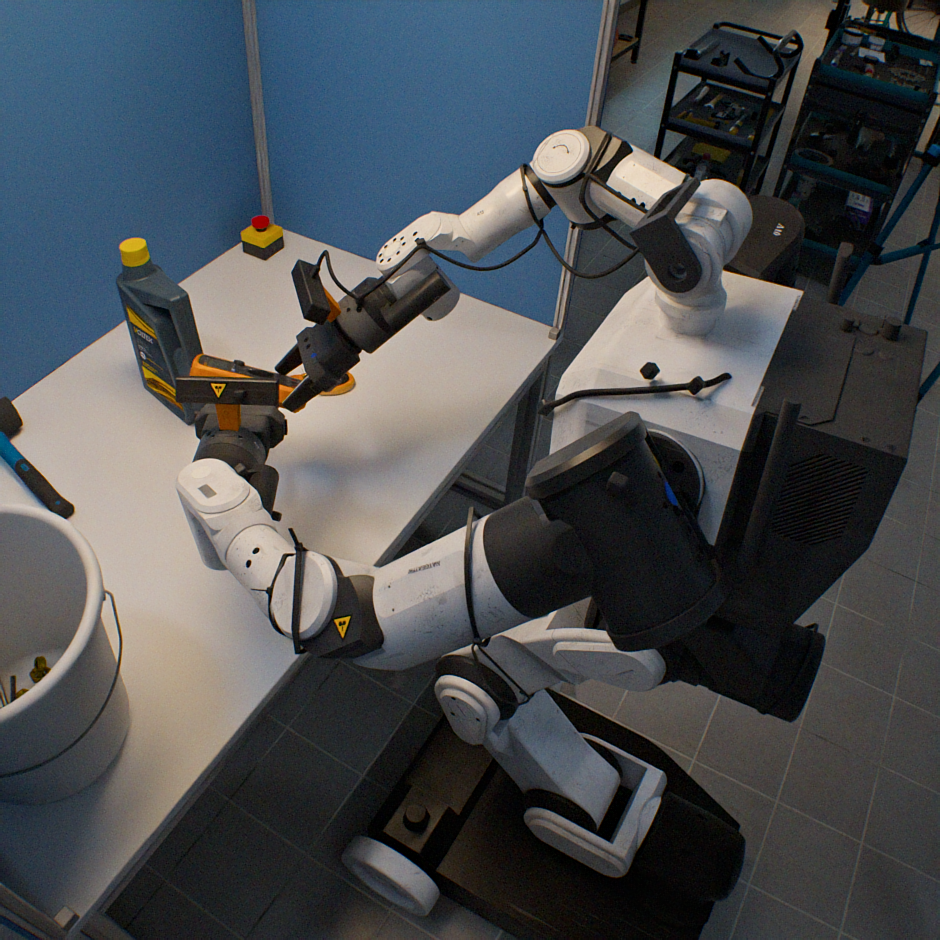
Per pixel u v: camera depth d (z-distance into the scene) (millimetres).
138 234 1511
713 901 1318
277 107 1629
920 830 1588
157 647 1054
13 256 1272
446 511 2207
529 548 567
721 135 2939
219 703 1001
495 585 583
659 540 534
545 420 2488
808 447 593
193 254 1677
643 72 4934
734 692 873
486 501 1981
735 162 3398
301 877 1498
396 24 1367
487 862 1383
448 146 1476
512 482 1883
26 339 1367
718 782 1672
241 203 1746
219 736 969
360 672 1842
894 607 2022
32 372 1409
